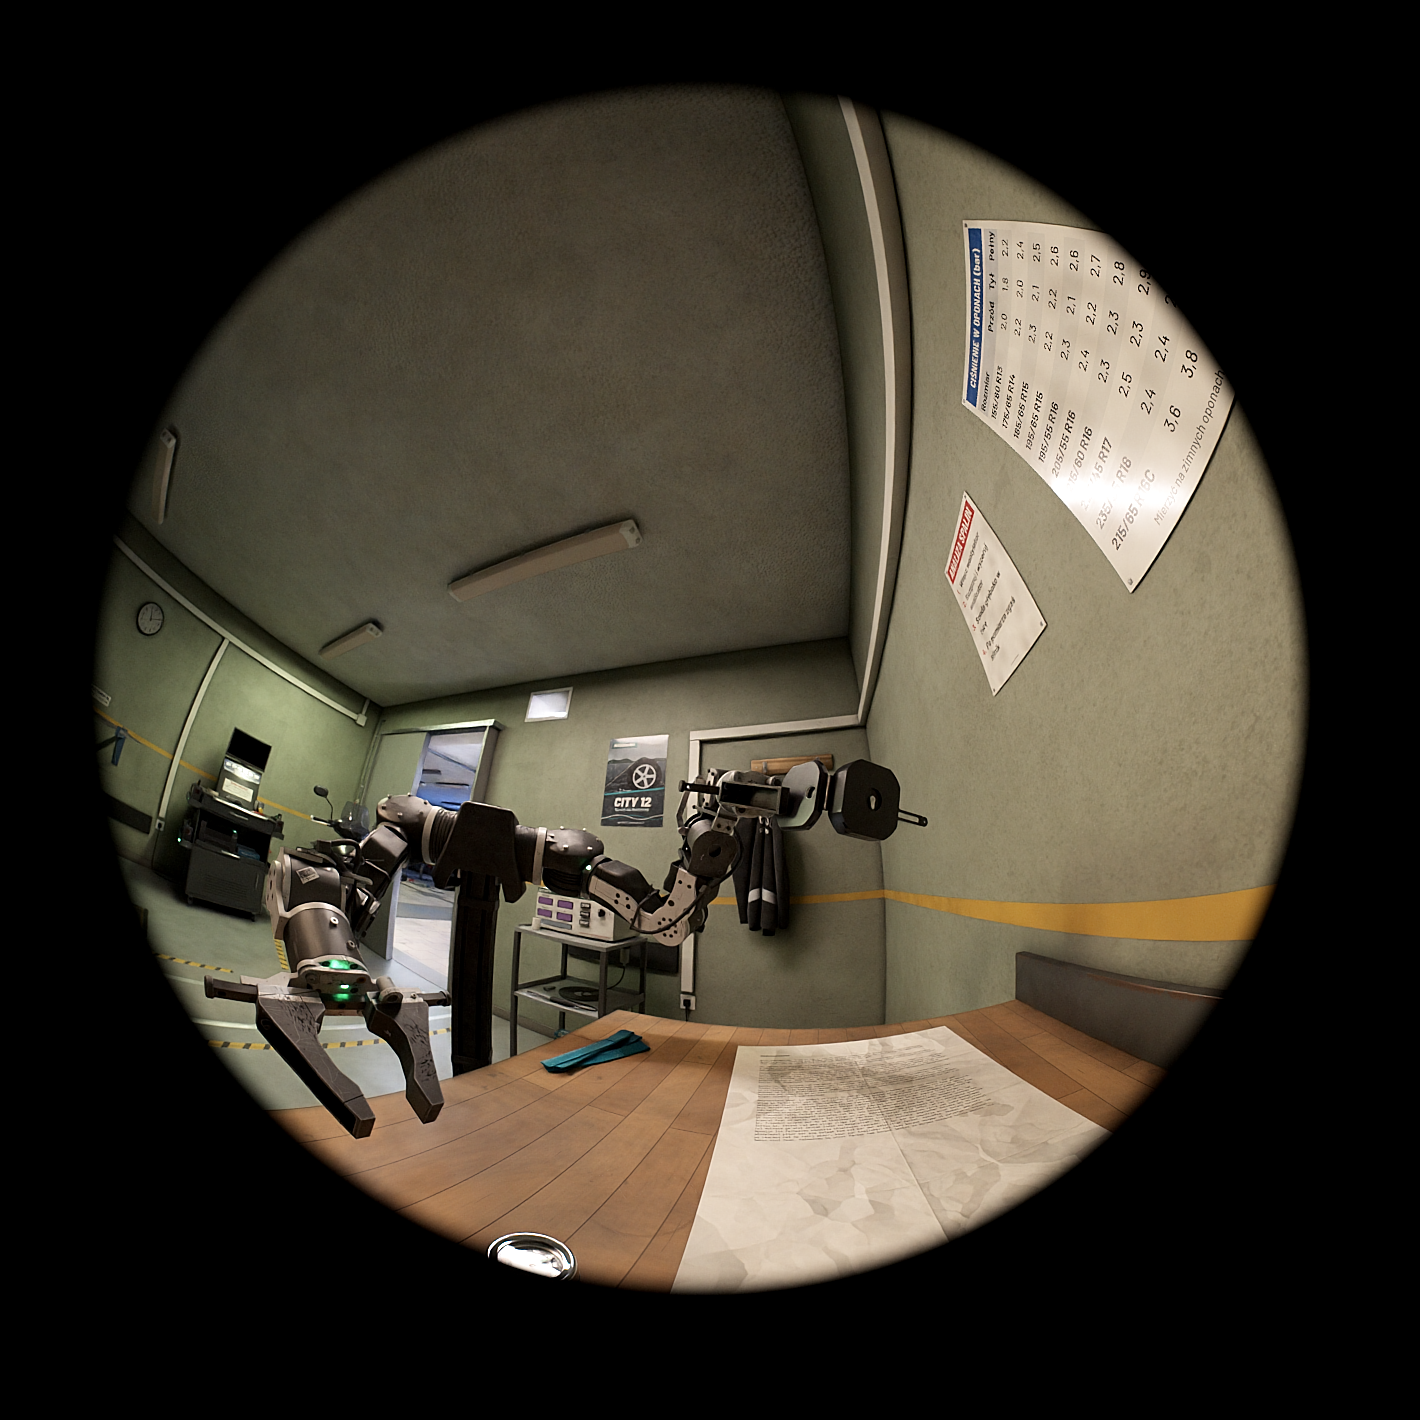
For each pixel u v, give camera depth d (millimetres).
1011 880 456
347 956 134
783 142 304
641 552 1823
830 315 816
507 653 2651
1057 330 161
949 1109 153
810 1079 267
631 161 373
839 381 1027
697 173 420
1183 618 144
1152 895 158
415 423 1077
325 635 2372
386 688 3249
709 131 287
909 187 186
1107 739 259
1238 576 79
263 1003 63
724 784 397
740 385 1082
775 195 474
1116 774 241
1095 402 166
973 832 634
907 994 991
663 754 2346
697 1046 374
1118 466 173
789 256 654
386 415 1005
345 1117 50
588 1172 118
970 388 368
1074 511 258
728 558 1849
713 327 894
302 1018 77
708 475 1433
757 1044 377
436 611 2191
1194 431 77
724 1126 192
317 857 187
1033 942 352
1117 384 130
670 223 573
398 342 754
